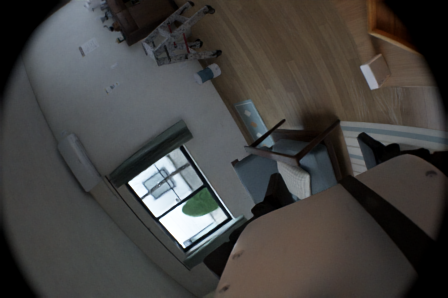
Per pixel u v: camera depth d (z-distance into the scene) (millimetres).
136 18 2052
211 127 3122
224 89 2940
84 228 1899
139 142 2798
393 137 1017
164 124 2878
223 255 110
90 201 2481
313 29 1073
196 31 2394
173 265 3292
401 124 905
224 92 3009
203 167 3186
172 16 1923
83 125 2457
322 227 61
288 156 1374
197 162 3140
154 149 2786
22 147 1374
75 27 2048
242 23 1613
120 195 2723
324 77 1304
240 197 3494
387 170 65
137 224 2970
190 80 2887
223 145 3235
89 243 1800
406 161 60
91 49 2261
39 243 1030
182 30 1797
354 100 1184
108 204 2766
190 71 2860
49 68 2046
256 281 55
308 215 74
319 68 1287
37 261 884
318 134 1447
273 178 153
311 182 1601
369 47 334
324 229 59
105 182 2689
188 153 3138
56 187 1780
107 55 2382
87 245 1735
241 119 3126
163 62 1974
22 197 1093
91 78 2369
